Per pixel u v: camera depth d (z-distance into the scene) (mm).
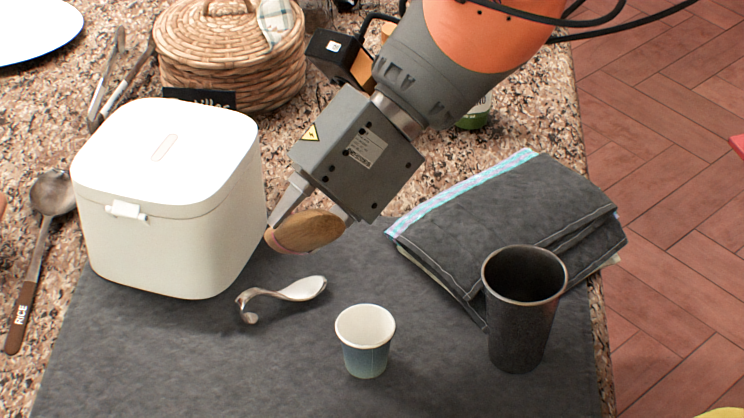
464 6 998
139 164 1226
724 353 2434
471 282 1230
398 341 1219
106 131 1275
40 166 1459
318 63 1090
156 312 1250
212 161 1229
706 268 2642
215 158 1233
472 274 1232
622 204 2822
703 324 2502
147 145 1253
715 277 2619
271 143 1495
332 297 1270
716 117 3113
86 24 1735
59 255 1327
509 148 1487
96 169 1220
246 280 1290
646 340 2467
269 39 1496
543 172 1350
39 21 1733
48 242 1345
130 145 1253
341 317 1166
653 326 2499
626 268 2644
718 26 3494
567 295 1272
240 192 1246
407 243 1280
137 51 1671
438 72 1007
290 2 1588
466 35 1000
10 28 1720
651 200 2834
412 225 1295
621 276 2623
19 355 1203
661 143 3017
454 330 1231
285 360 1198
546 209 1294
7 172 1450
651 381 2375
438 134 1510
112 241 1237
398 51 1019
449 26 1002
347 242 1340
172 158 1234
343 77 1099
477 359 1199
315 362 1196
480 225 1273
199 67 1480
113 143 1257
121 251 1242
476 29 999
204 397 1157
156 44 1521
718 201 2832
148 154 1240
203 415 1139
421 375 1182
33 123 1533
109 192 1189
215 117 1293
